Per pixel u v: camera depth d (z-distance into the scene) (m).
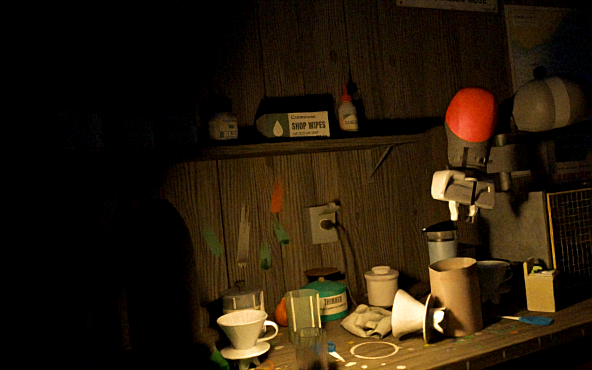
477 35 1.927
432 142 1.819
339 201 1.653
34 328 1.280
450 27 1.875
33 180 1.293
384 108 1.741
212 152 1.284
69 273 1.318
